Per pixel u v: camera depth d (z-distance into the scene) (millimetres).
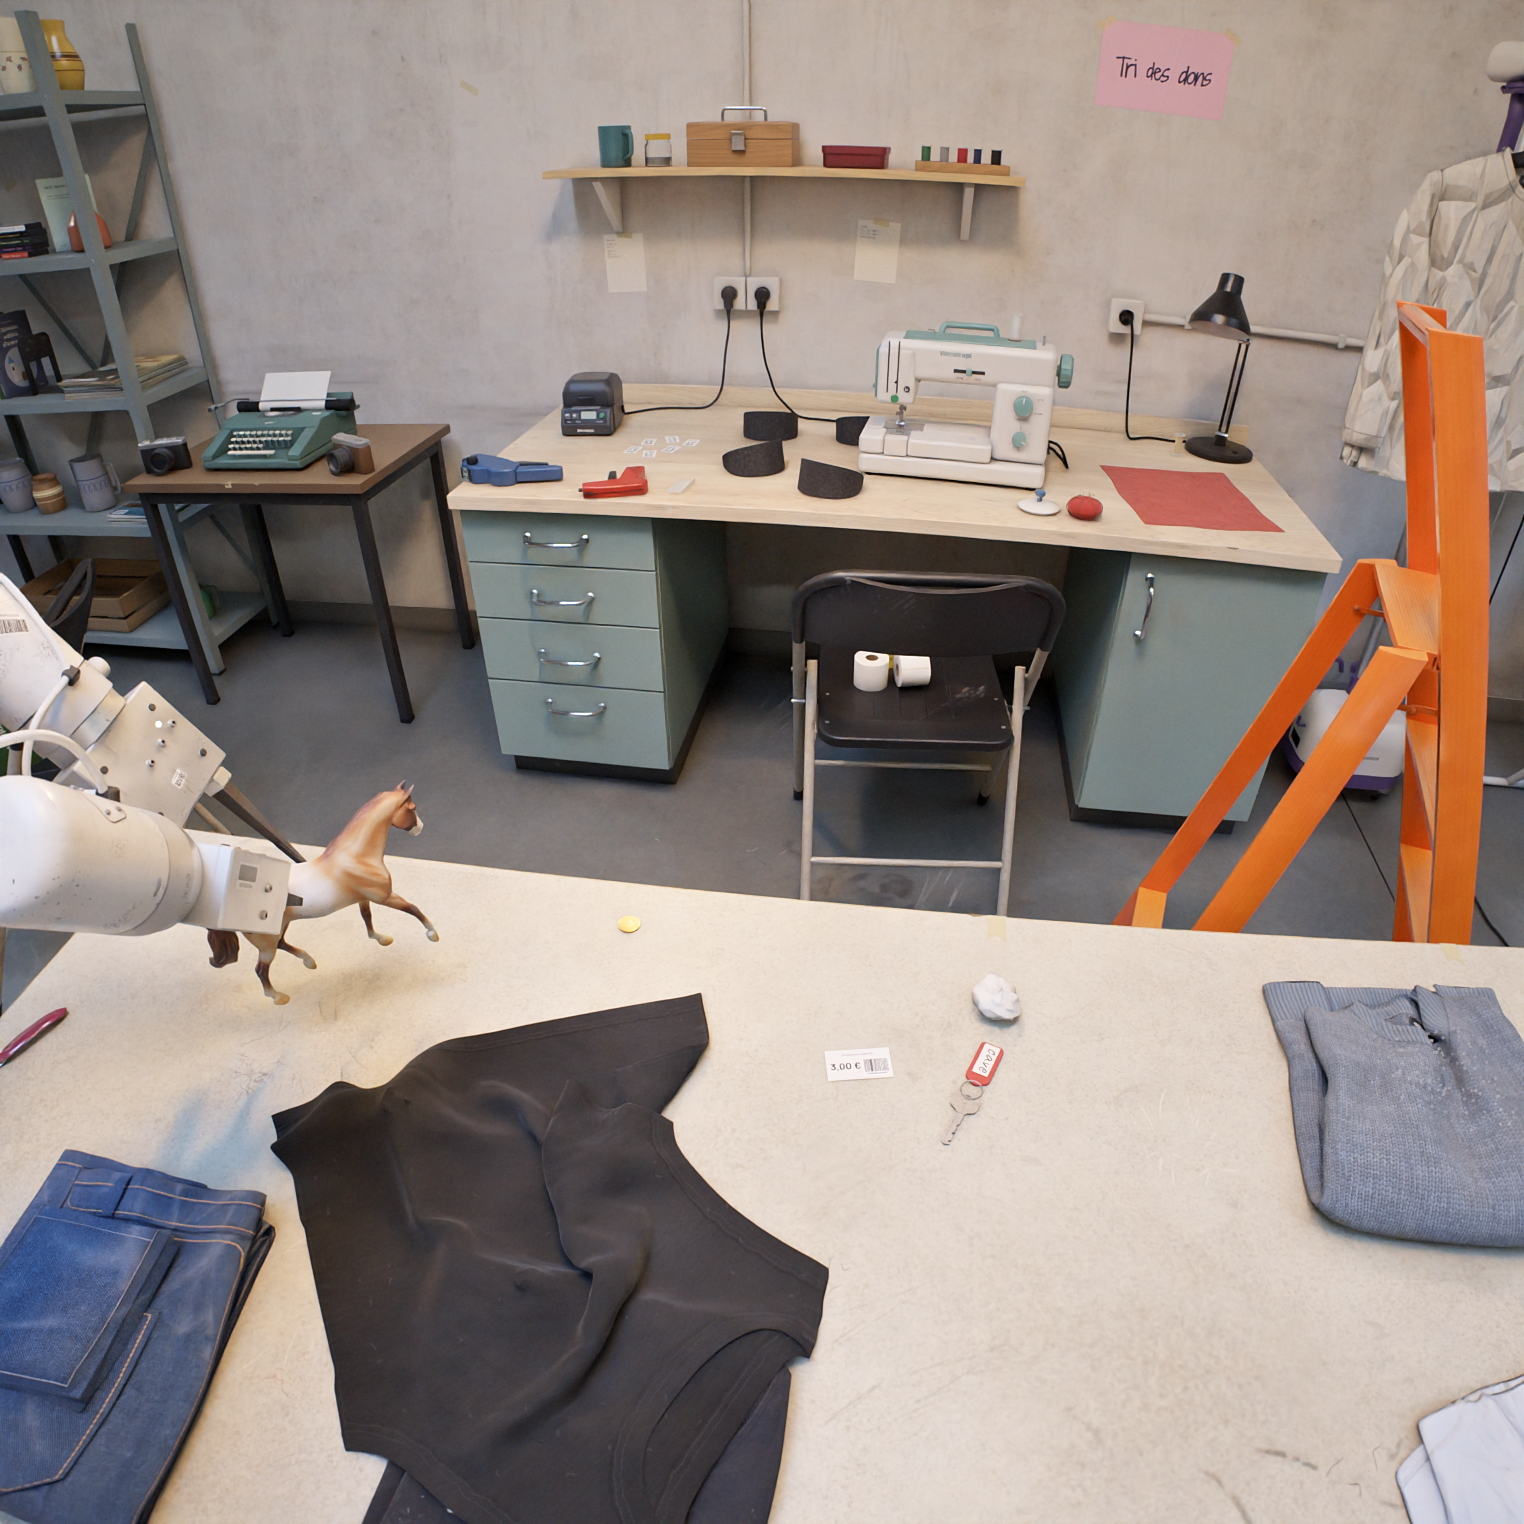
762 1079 812
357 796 2334
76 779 617
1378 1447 539
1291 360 2227
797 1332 612
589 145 2189
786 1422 575
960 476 1979
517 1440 540
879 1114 782
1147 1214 698
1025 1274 661
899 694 1903
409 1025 849
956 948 940
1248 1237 675
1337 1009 856
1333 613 1356
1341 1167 677
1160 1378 591
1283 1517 510
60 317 2602
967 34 1940
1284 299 2149
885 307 2324
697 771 2436
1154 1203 705
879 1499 534
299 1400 569
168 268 2481
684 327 2422
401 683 2537
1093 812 2257
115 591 3061
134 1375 551
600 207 2273
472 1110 767
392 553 2927
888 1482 542
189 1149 725
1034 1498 531
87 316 2591
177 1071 789
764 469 2002
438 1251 651
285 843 780
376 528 2884
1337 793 1158
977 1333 625
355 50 2107
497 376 2562
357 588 3018
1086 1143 754
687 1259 671
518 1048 830
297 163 2281
